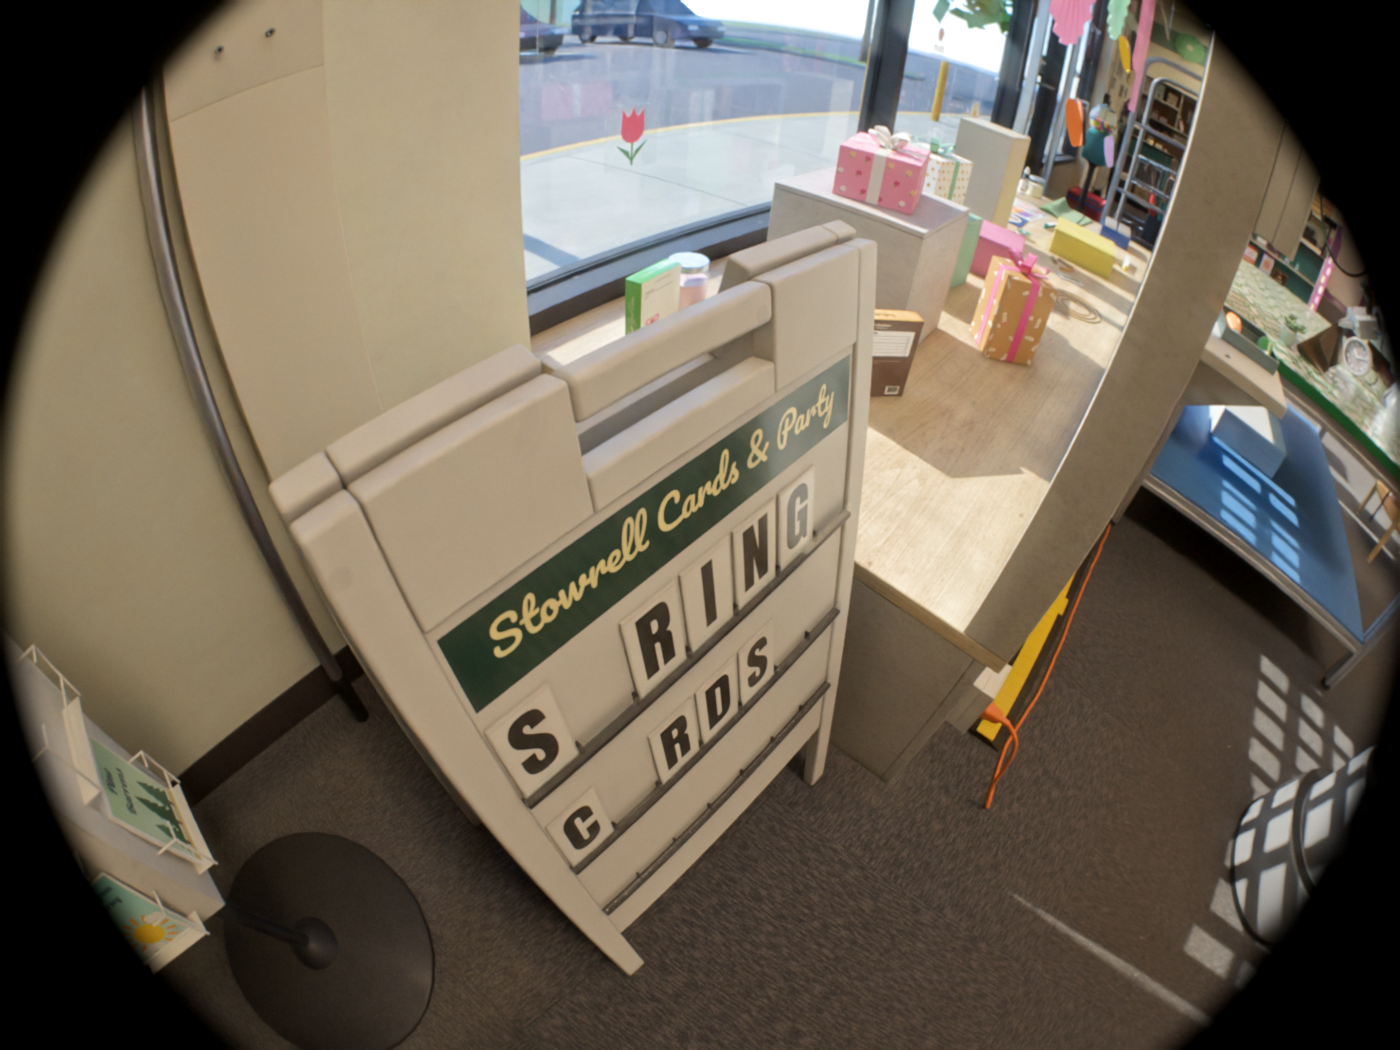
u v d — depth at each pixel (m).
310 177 0.534
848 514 0.665
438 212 0.770
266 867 0.808
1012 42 2.209
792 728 0.810
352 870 0.848
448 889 0.875
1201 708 1.184
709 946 0.859
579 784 0.490
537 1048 0.704
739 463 0.486
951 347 1.279
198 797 0.860
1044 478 1.002
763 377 0.460
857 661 0.951
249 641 0.862
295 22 0.387
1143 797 1.034
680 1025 0.759
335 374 0.718
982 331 1.278
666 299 1.101
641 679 0.492
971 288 1.534
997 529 0.905
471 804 0.390
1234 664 1.275
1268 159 0.262
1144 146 4.996
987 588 0.824
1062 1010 0.737
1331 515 1.440
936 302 1.224
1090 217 3.667
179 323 0.505
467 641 0.343
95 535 0.543
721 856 0.972
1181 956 0.762
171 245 0.452
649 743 0.549
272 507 0.800
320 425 0.738
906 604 0.817
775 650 0.683
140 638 0.663
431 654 0.322
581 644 0.425
